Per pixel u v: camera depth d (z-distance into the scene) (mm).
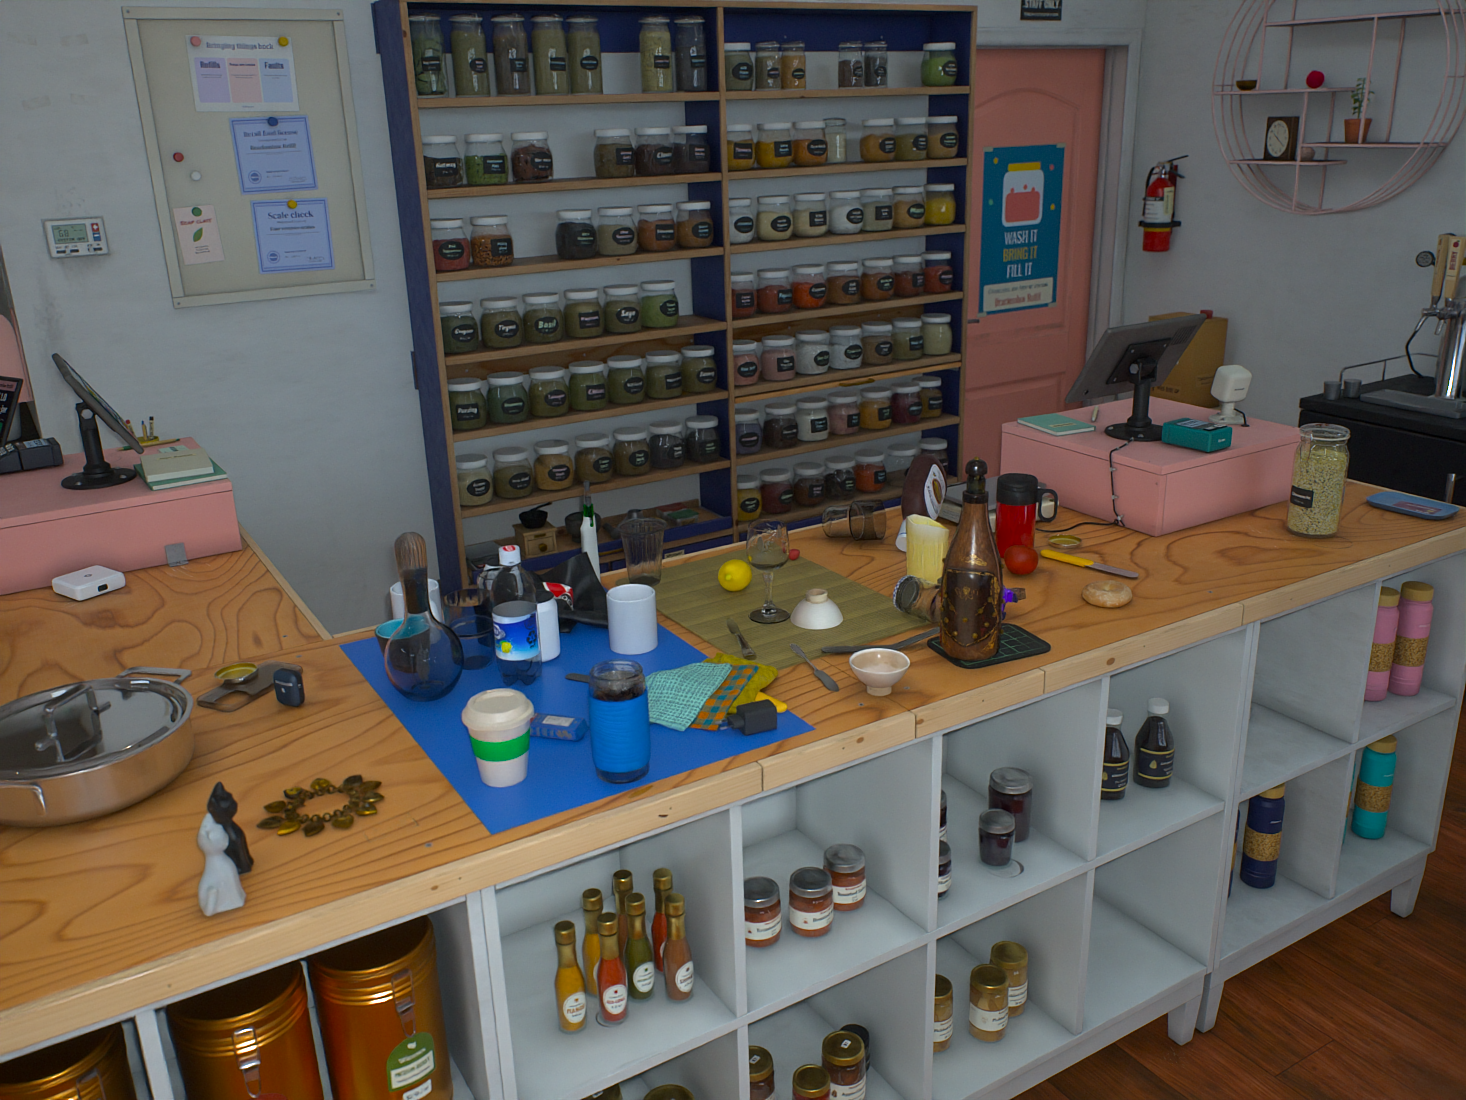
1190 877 2486
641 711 1652
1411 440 3778
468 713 1649
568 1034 1823
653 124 4048
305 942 1422
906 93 4235
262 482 3704
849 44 4112
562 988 1799
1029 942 2382
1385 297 4419
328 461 3790
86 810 1609
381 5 3443
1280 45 4569
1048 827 2270
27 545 2425
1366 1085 2451
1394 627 2684
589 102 3659
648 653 2077
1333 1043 2561
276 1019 1504
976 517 1943
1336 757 2546
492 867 1527
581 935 2041
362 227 3637
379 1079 1600
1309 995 2699
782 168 4096
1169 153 5069
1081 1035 2325
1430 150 4186
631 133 4017
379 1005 1566
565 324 3880
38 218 3228
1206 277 5035
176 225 3388
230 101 3376
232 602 2355
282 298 3594
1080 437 2735
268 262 3536
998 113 4916
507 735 1642
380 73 3570
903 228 4455
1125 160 5170
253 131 3425
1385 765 2835
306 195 3542
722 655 1993
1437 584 2734
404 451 3906
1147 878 2588
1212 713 2357
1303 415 4072
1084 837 2193
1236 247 4891
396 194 3658
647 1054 1780
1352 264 4499
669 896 1845
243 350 3577
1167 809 2351
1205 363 4877
